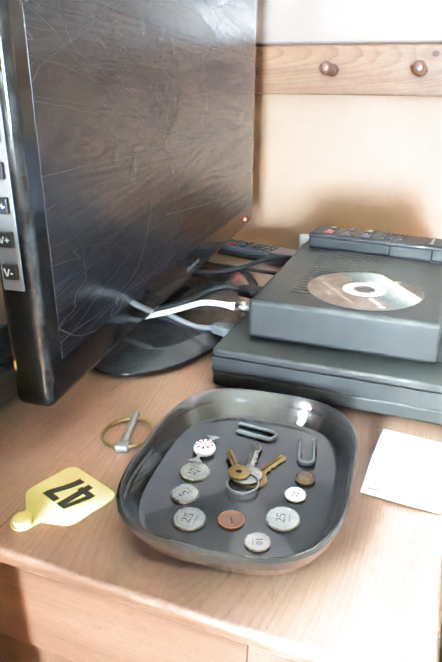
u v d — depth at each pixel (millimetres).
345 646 327
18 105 380
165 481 455
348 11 1041
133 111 545
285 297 592
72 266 469
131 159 553
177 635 391
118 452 499
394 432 523
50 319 447
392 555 390
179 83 651
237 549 389
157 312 666
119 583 369
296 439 509
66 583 381
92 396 588
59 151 432
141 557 389
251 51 943
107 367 625
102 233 513
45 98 407
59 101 424
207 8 713
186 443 503
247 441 506
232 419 539
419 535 407
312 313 566
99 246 510
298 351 579
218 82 790
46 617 439
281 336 588
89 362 517
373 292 602
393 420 546
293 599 357
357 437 520
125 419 541
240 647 373
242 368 583
